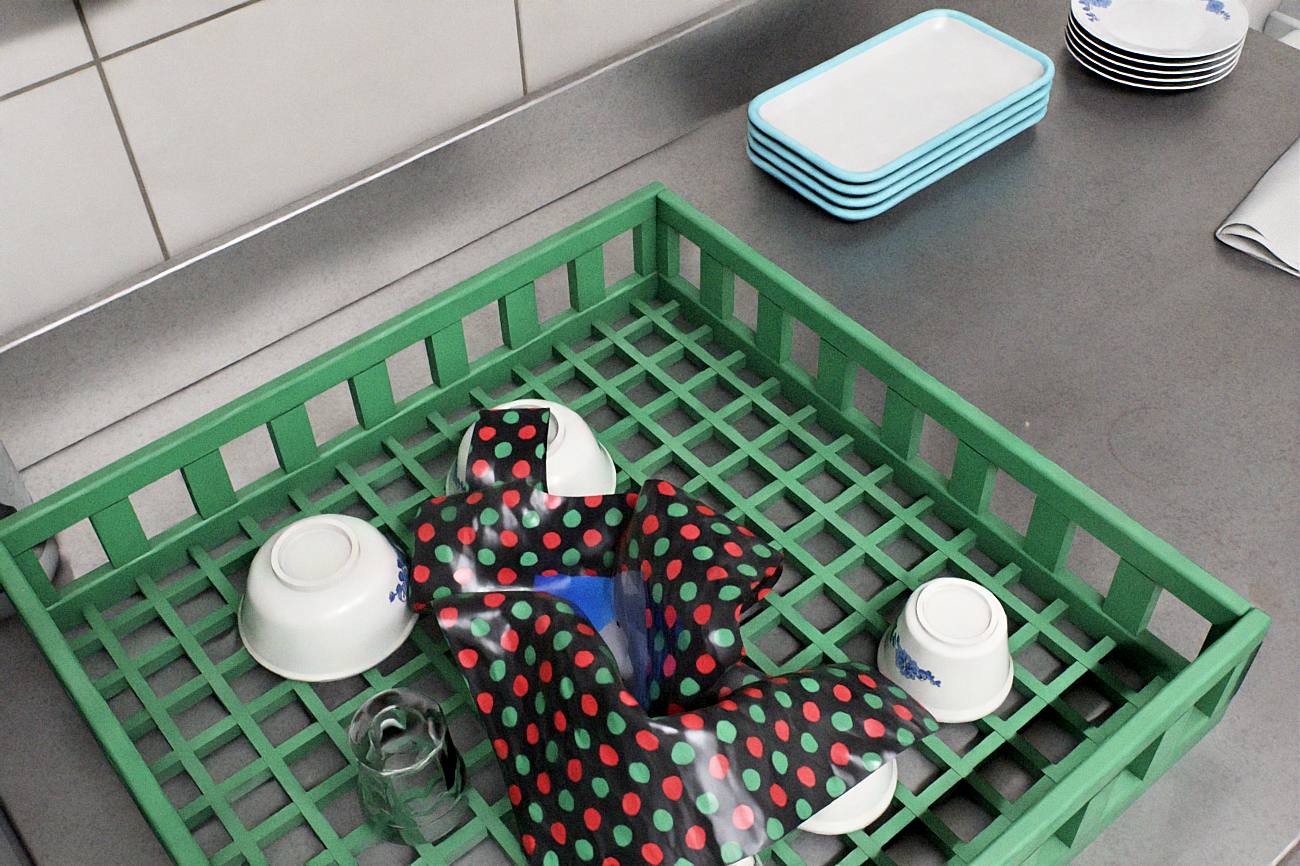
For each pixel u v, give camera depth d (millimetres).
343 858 733
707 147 1184
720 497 905
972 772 759
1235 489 910
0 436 920
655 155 1178
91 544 901
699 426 942
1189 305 1034
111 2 818
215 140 916
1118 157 1161
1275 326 1016
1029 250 1081
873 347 866
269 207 974
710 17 1138
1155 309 1031
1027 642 820
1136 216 1107
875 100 1156
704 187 1146
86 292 918
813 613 851
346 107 969
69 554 896
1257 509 898
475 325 1037
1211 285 1048
